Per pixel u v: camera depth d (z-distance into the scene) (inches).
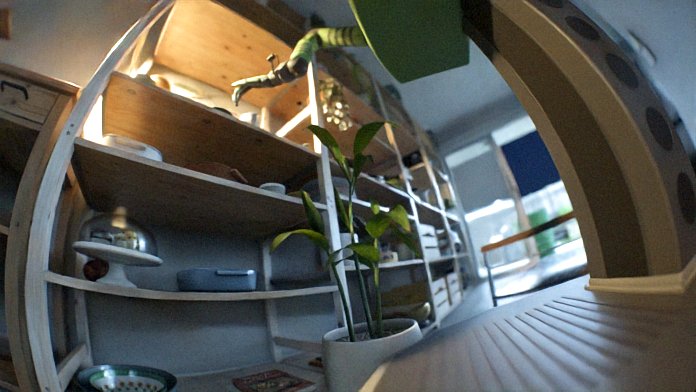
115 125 19.12
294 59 26.72
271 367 30.52
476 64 87.70
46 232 6.48
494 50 15.85
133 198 20.08
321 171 35.49
